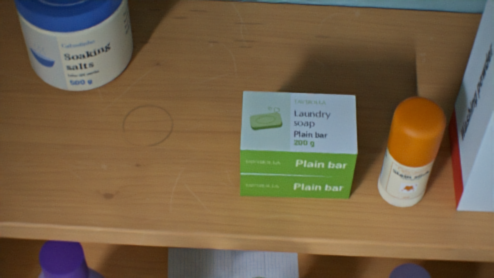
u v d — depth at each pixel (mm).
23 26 860
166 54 934
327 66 929
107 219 829
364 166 864
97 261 1329
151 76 918
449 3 967
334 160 794
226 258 1335
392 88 915
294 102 813
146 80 915
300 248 833
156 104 899
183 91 909
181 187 848
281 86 914
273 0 977
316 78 920
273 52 937
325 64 930
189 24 956
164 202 839
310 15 966
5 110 893
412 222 832
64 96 903
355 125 801
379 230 827
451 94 912
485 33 753
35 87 909
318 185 827
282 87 913
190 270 1324
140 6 969
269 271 1325
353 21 962
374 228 828
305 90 912
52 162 861
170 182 851
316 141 791
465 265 1335
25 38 878
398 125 760
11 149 868
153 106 898
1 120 886
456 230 828
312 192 836
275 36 949
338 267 1331
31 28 846
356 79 920
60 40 844
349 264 1333
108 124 886
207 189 848
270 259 1336
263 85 914
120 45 889
